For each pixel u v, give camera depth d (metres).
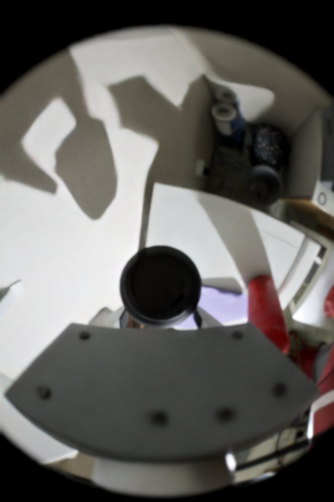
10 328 0.130
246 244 0.296
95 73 0.066
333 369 0.098
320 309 0.364
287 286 0.279
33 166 0.108
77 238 0.240
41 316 0.199
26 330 0.165
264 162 0.585
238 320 0.381
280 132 0.427
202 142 0.588
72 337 0.063
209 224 0.319
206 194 0.294
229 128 0.450
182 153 0.463
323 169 0.212
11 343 0.128
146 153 0.304
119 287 0.154
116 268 0.394
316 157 0.231
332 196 0.241
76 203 0.207
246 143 0.706
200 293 0.156
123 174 0.276
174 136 0.365
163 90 0.202
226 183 0.921
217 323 0.122
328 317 0.342
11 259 0.126
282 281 0.293
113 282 0.403
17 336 0.144
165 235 0.383
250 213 0.265
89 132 0.153
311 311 0.392
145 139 0.273
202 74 0.239
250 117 0.495
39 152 0.104
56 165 0.140
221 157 0.793
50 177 0.142
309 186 0.323
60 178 0.158
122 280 0.154
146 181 0.360
